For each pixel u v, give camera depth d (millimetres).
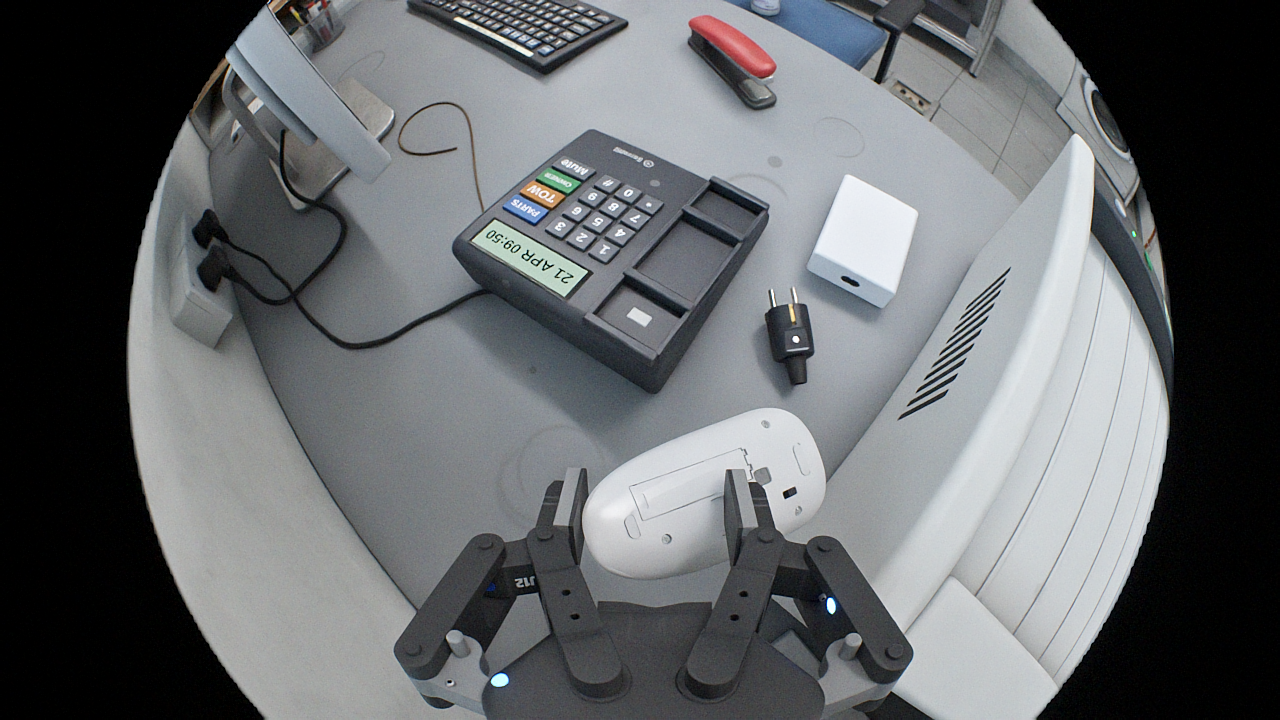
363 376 438
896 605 152
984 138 1374
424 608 120
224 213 534
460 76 548
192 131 490
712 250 408
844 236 413
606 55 539
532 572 150
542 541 151
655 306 376
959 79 1468
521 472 407
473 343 441
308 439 423
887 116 497
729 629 113
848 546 217
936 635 148
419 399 429
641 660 111
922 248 447
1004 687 133
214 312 329
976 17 1380
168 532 132
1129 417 196
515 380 429
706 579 376
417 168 505
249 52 171
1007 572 184
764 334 430
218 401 309
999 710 128
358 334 451
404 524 398
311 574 281
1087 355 210
